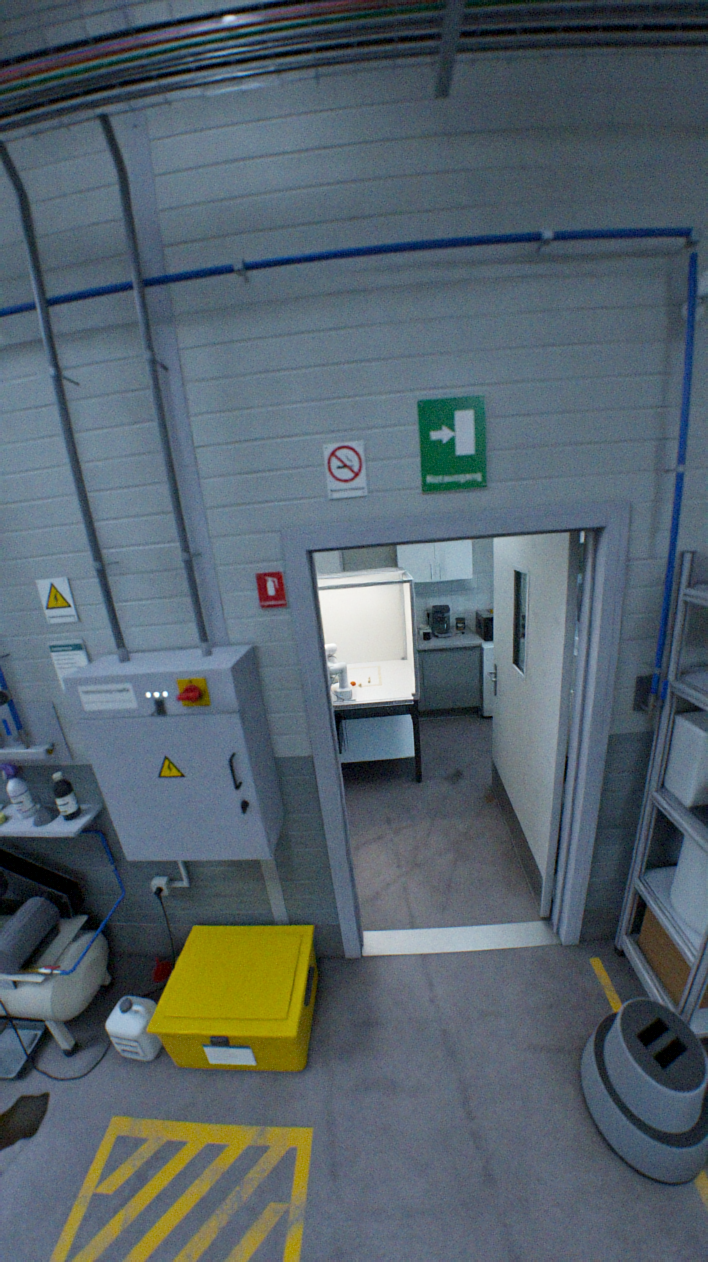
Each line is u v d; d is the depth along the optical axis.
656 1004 1.155
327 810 1.501
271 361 1.088
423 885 2.097
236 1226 0.959
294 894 1.649
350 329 1.063
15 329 1.068
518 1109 1.177
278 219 0.987
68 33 0.857
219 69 0.885
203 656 1.227
